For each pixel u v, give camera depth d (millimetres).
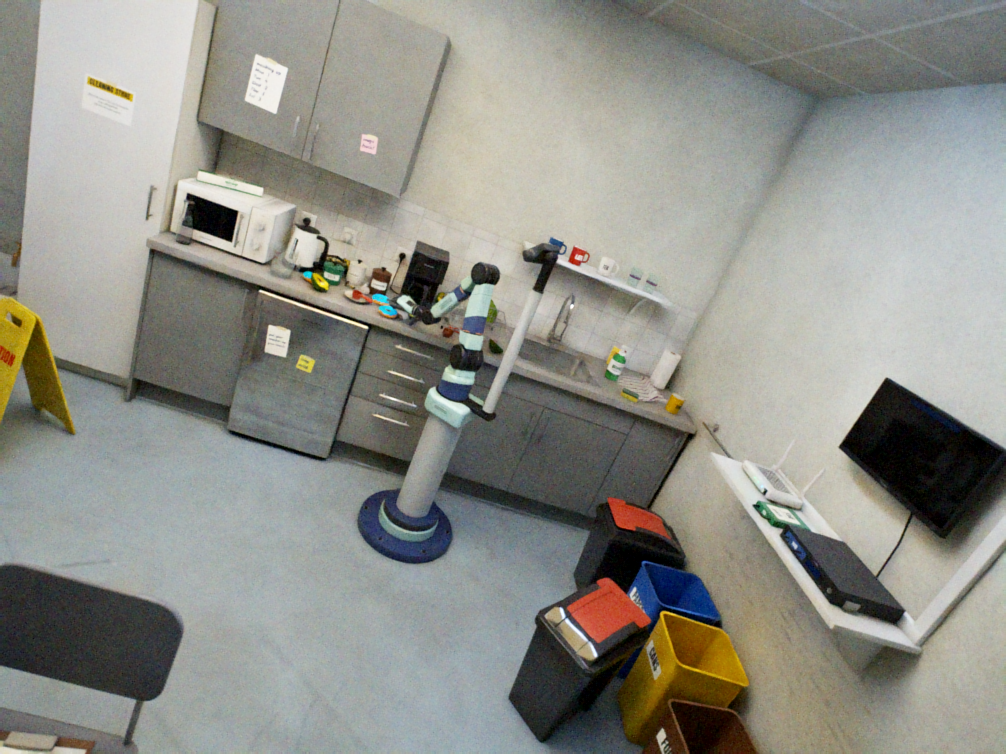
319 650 2099
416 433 3074
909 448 1776
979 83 2063
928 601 1645
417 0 2825
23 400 2680
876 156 2472
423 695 2092
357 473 3124
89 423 2706
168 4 2368
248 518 2543
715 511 2734
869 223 2379
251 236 2776
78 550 2099
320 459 3114
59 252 2729
